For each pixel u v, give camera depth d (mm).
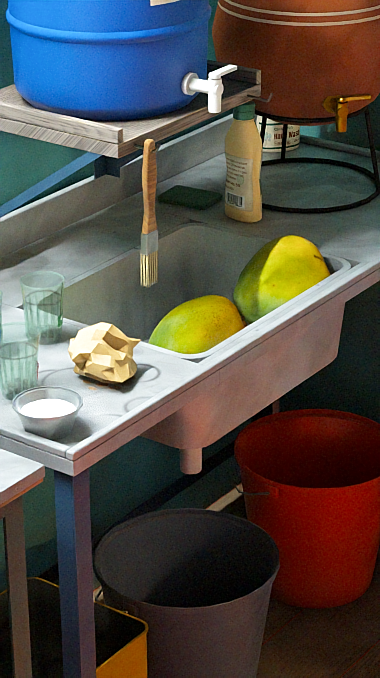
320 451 3166
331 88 2641
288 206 2776
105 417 2117
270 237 2654
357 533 2969
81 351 2179
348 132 3108
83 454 2030
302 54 2608
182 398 2178
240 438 3069
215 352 2283
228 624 2614
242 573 2817
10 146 2605
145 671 2478
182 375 2221
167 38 2308
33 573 2930
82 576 2109
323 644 2942
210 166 2954
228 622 2611
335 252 2597
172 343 2466
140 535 2813
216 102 2343
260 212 2711
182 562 2853
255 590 2610
